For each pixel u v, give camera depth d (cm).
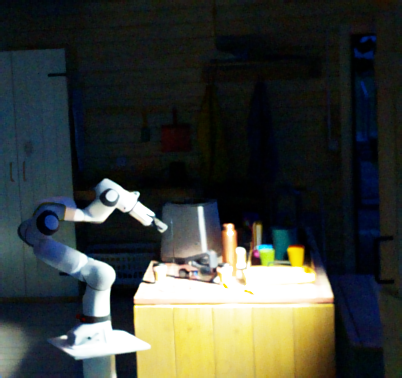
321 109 814.0
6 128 797.4
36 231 468.2
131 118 836.5
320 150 818.7
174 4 820.2
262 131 806.2
